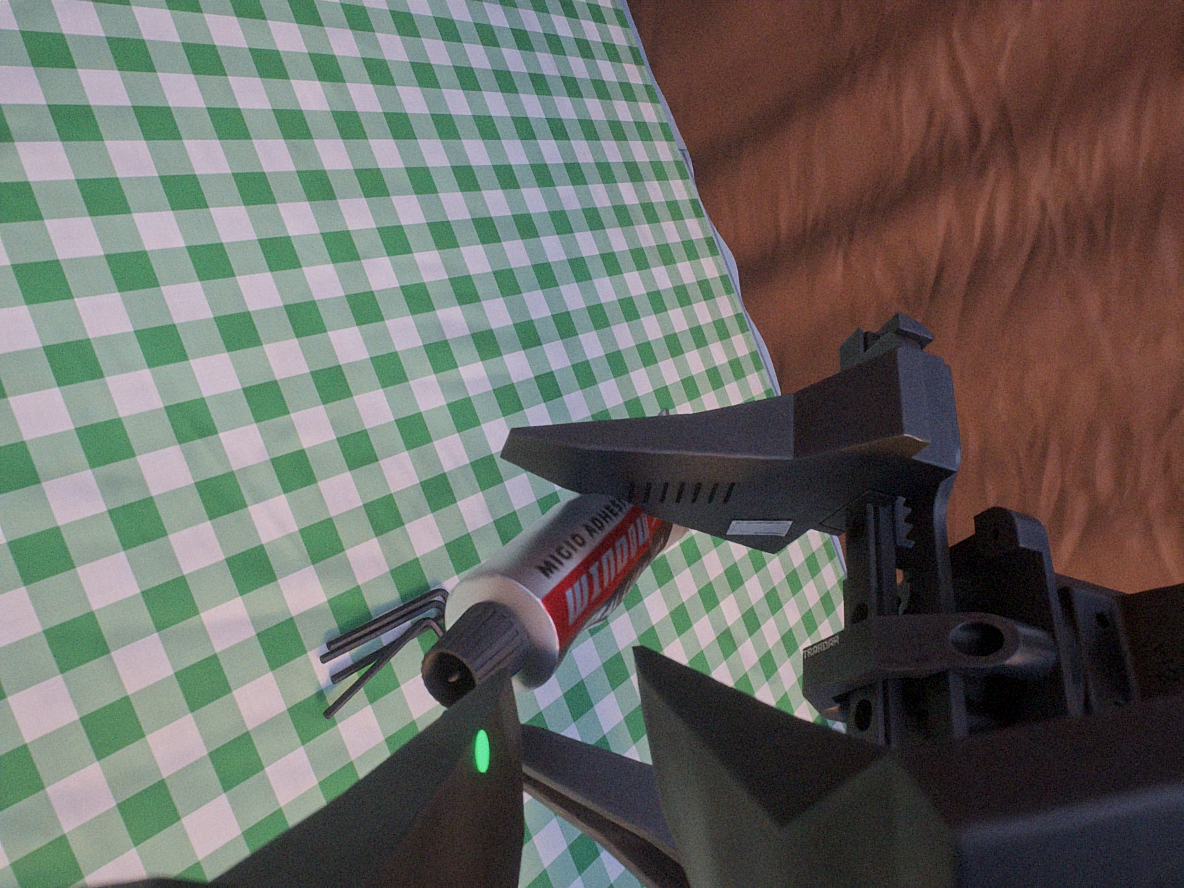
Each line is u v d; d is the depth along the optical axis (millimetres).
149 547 336
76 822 293
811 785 58
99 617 317
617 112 667
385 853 59
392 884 58
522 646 128
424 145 506
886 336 163
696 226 707
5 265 324
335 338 425
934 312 622
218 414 371
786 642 640
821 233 669
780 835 53
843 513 173
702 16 676
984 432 626
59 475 320
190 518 351
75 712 303
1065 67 525
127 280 358
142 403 349
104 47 376
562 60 632
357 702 382
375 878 55
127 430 342
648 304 627
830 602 702
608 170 637
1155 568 566
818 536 716
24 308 326
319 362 415
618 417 568
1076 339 559
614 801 117
